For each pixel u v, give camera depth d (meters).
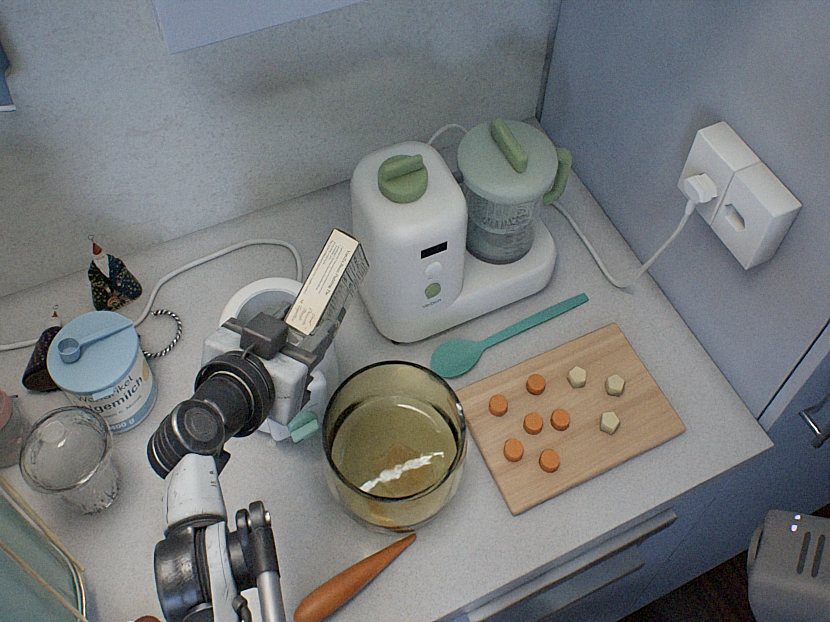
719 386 1.037
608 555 0.954
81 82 0.922
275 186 1.180
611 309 1.105
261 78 1.030
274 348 0.687
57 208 1.034
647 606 1.763
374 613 0.866
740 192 0.851
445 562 0.899
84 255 1.112
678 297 1.093
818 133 0.778
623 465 0.971
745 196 0.845
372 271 0.979
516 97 1.276
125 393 0.936
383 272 0.953
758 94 0.837
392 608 0.869
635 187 1.111
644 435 0.979
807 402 0.984
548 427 0.983
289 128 1.112
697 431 0.999
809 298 0.857
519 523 0.927
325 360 0.927
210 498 0.568
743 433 0.998
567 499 0.944
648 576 1.401
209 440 0.595
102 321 0.947
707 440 0.992
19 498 0.682
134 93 0.963
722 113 0.898
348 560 0.898
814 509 1.751
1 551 0.634
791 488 1.404
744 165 0.856
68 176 1.007
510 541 0.914
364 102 1.139
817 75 0.758
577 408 0.999
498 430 0.980
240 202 1.172
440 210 0.916
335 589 0.853
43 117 0.933
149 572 0.887
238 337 0.704
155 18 0.553
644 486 0.955
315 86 1.079
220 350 0.687
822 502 1.726
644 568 1.324
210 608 0.527
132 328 0.943
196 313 1.090
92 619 0.857
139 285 1.101
